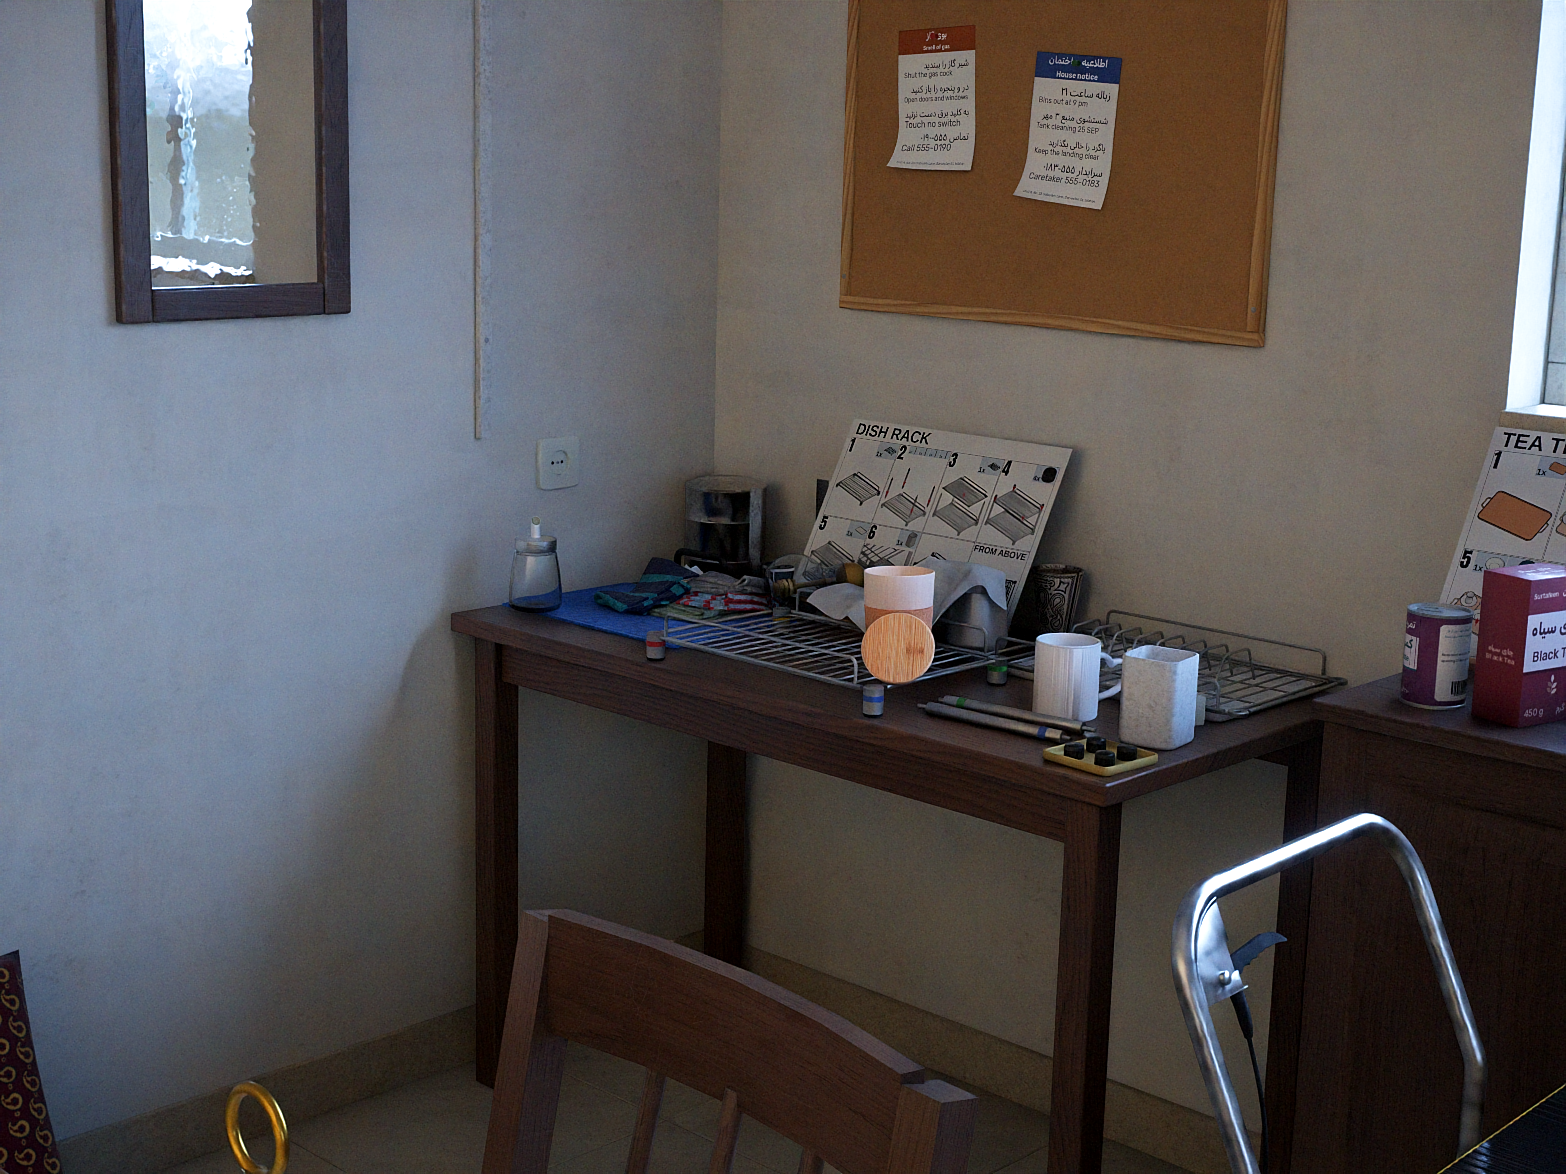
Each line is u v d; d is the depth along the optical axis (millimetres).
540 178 3398
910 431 3395
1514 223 2733
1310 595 2998
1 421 2829
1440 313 2816
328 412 3185
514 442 3442
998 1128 3369
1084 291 3177
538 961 1610
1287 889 2989
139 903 3086
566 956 1597
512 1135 1619
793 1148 3285
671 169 3590
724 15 3616
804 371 3592
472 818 3500
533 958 1615
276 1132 1060
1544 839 2375
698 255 3663
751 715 2972
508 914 3419
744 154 3624
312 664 3233
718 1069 1510
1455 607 2534
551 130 3399
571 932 1590
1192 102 3014
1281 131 2940
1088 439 3219
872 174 3424
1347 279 2900
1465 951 2451
